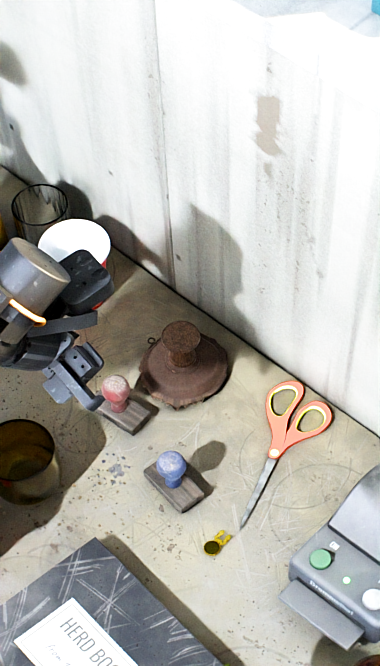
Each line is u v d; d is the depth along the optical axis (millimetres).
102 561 1308
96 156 1448
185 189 1355
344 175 1131
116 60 1268
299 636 1296
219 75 1158
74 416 1441
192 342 1408
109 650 1250
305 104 1097
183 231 1426
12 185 1636
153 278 1556
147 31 1191
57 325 1127
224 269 1421
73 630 1261
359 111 1051
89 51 1293
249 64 1113
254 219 1297
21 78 1443
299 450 1424
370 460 1419
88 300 1132
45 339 1143
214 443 1426
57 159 1527
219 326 1518
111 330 1511
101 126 1389
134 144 1365
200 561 1343
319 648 1289
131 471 1403
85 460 1409
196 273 1478
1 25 1389
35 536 1353
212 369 1455
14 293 1060
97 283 1133
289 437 1425
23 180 1646
